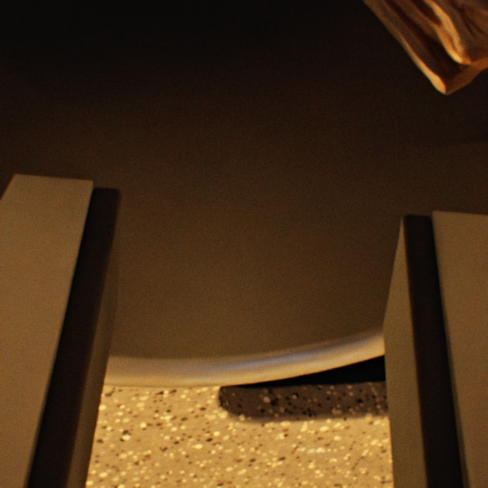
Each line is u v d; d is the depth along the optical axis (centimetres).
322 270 18.4
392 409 9.5
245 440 38.1
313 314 18.0
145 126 19.7
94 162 19.0
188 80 20.4
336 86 20.0
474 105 18.7
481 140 18.4
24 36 19.9
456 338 8.7
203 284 18.2
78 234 9.3
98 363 9.0
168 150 19.5
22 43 19.8
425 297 9.1
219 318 17.9
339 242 18.6
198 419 36.7
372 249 18.4
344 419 38.4
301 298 18.2
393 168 19.0
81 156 18.9
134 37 20.8
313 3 21.0
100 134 19.4
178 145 19.6
